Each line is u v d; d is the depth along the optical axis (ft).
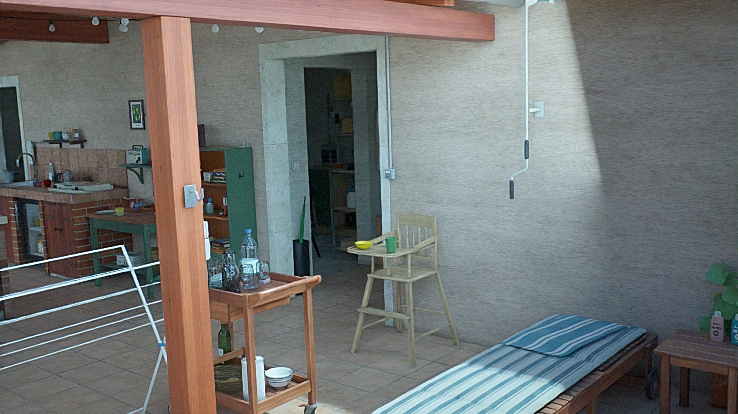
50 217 25.248
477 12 15.176
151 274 22.107
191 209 10.023
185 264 10.007
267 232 21.219
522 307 16.218
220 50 21.465
